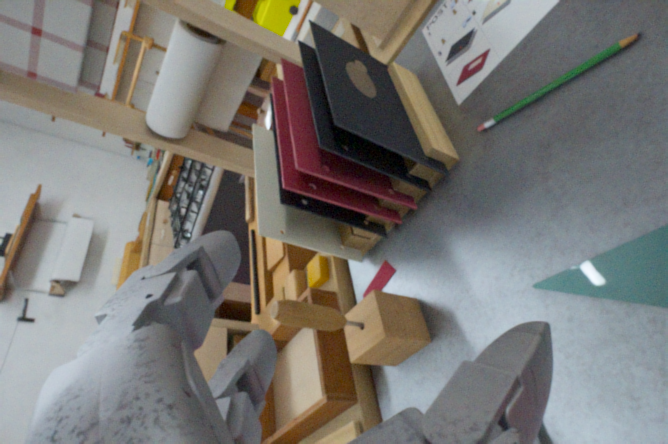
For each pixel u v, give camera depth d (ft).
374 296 1.616
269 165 2.119
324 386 1.765
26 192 10.000
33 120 10.984
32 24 2.161
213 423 0.312
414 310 1.685
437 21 2.082
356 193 1.827
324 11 3.729
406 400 1.662
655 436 0.974
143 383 0.292
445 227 1.703
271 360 0.677
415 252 1.821
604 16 1.330
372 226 1.923
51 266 9.255
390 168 1.668
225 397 0.567
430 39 2.096
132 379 0.297
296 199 1.723
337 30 3.387
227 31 2.274
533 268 1.333
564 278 1.241
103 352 0.335
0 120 10.824
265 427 2.300
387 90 1.896
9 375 7.672
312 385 2.117
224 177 6.057
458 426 0.303
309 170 1.555
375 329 1.564
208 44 2.303
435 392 1.548
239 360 0.621
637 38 1.225
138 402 0.277
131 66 10.319
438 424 0.309
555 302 1.247
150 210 10.199
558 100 1.399
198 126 7.238
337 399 1.758
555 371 1.200
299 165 1.540
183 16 2.180
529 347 0.363
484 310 1.451
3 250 8.478
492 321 1.414
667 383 0.978
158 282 0.473
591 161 1.255
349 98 1.596
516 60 1.594
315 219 2.063
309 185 1.679
